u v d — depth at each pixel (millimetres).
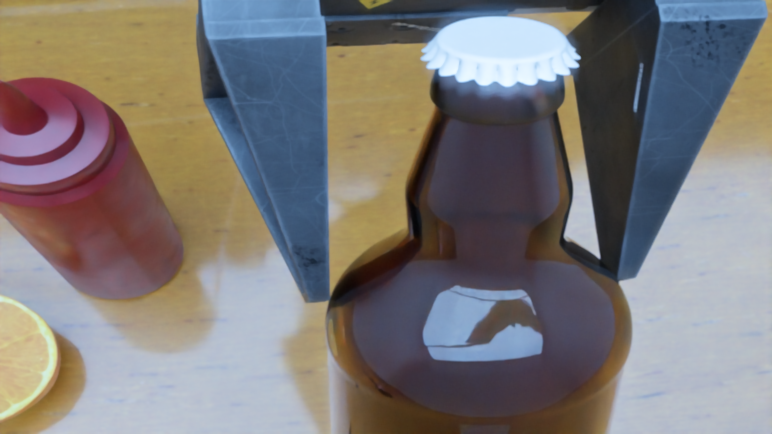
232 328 542
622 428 529
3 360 503
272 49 267
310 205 294
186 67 593
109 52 595
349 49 599
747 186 576
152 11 605
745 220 569
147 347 538
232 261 555
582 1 320
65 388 530
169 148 576
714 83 291
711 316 550
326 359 538
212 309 545
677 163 304
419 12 318
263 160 284
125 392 530
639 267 323
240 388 532
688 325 548
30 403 497
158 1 607
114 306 545
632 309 550
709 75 290
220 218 563
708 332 547
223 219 563
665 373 539
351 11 312
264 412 528
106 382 531
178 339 540
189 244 557
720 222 568
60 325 541
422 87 592
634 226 314
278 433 524
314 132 282
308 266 306
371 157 577
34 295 546
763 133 587
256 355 538
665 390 536
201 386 532
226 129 324
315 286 310
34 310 543
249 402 529
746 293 555
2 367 502
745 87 597
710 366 541
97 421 524
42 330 507
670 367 540
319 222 298
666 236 565
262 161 285
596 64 323
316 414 528
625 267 322
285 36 266
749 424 531
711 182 576
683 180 308
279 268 554
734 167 580
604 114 321
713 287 556
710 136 586
